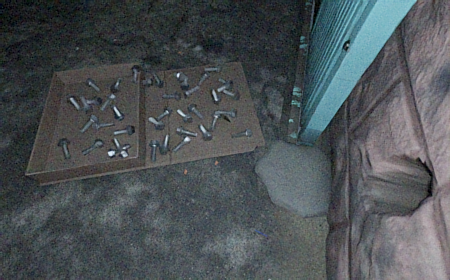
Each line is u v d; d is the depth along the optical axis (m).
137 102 0.662
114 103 0.660
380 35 0.314
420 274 0.241
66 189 0.539
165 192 0.537
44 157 0.559
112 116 0.637
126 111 0.646
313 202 0.516
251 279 0.453
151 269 0.459
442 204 0.236
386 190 0.377
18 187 0.541
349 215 0.428
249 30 0.839
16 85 0.697
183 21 0.868
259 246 0.482
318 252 0.476
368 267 0.325
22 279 0.450
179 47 0.791
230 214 0.515
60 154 0.577
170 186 0.544
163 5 0.915
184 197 0.532
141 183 0.547
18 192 0.535
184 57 0.767
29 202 0.524
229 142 0.602
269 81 0.716
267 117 0.645
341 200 0.461
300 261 0.467
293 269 0.460
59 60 0.751
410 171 0.346
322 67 0.497
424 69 0.307
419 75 0.312
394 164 0.348
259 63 0.755
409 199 0.367
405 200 0.367
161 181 0.550
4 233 0.492
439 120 0.263
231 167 0.570
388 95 0.378
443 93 0.266
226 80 0.712
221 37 0.821
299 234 0.490
